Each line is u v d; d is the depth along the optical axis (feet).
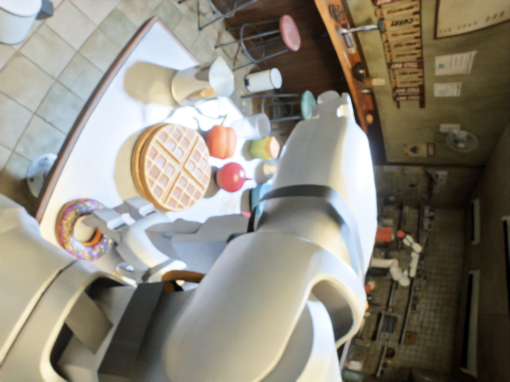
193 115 1.951
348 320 0.323
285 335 0.197
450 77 5.850
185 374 0.183
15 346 0.186
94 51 3.814
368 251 0.417
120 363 0.199
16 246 0.239
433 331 10.697
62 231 1.122
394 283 12.316
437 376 7.757
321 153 0.350
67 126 3.646
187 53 1.839
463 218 12.030
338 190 0.319
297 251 0.261
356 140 0.387
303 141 0.389
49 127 3.389
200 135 2.028
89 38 3.683
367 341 12.326
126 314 0.254
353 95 6.713
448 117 7.191
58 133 3.531
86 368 0.202
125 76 1.442
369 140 9.988
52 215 1.153
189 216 1.984
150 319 0.263
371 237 0.444
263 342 0.190
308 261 0.253
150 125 1.643
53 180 1.153
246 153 2.546
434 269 11.988
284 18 5.422
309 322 0.208
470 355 7.483
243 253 0.276
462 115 6.837
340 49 5.456
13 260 0.224
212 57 6.341
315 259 0.256
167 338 0.222
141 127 1.587
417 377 7.287
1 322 0.190
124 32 4.228
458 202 11.699
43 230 1.112
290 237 0.277
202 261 0.456
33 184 3.236
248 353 0.183
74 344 0.234
